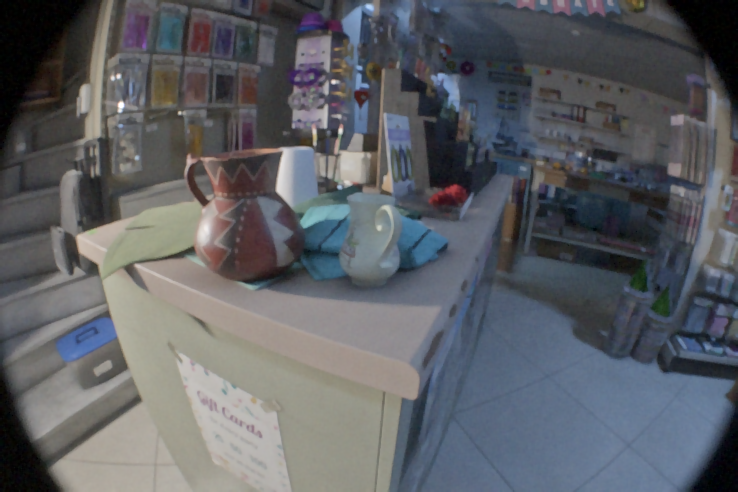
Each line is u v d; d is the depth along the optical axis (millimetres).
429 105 910
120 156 1010
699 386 1246
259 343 311
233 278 348
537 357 1699
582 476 936
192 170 345
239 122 1592
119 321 555
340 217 438
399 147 775
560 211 4665
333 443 366
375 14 1984
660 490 748
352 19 2240
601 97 4200
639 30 1938
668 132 3816
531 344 1820
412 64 2559
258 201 340
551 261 3164
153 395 598
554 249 3224
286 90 2106
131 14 806
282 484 470
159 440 1017
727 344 1270
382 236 348
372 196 376
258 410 408
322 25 1611
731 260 1145
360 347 265
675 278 2201
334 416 347
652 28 1380
